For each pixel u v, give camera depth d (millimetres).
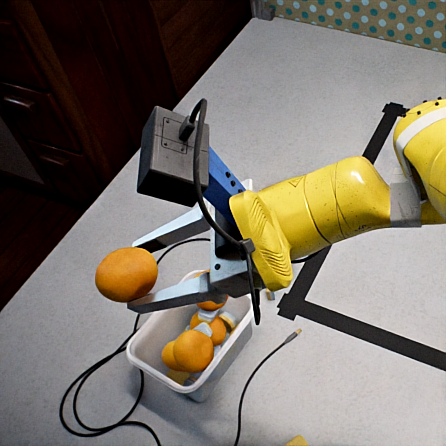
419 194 453
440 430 838
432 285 991
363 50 1416
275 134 1240
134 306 554
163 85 1948
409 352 916
